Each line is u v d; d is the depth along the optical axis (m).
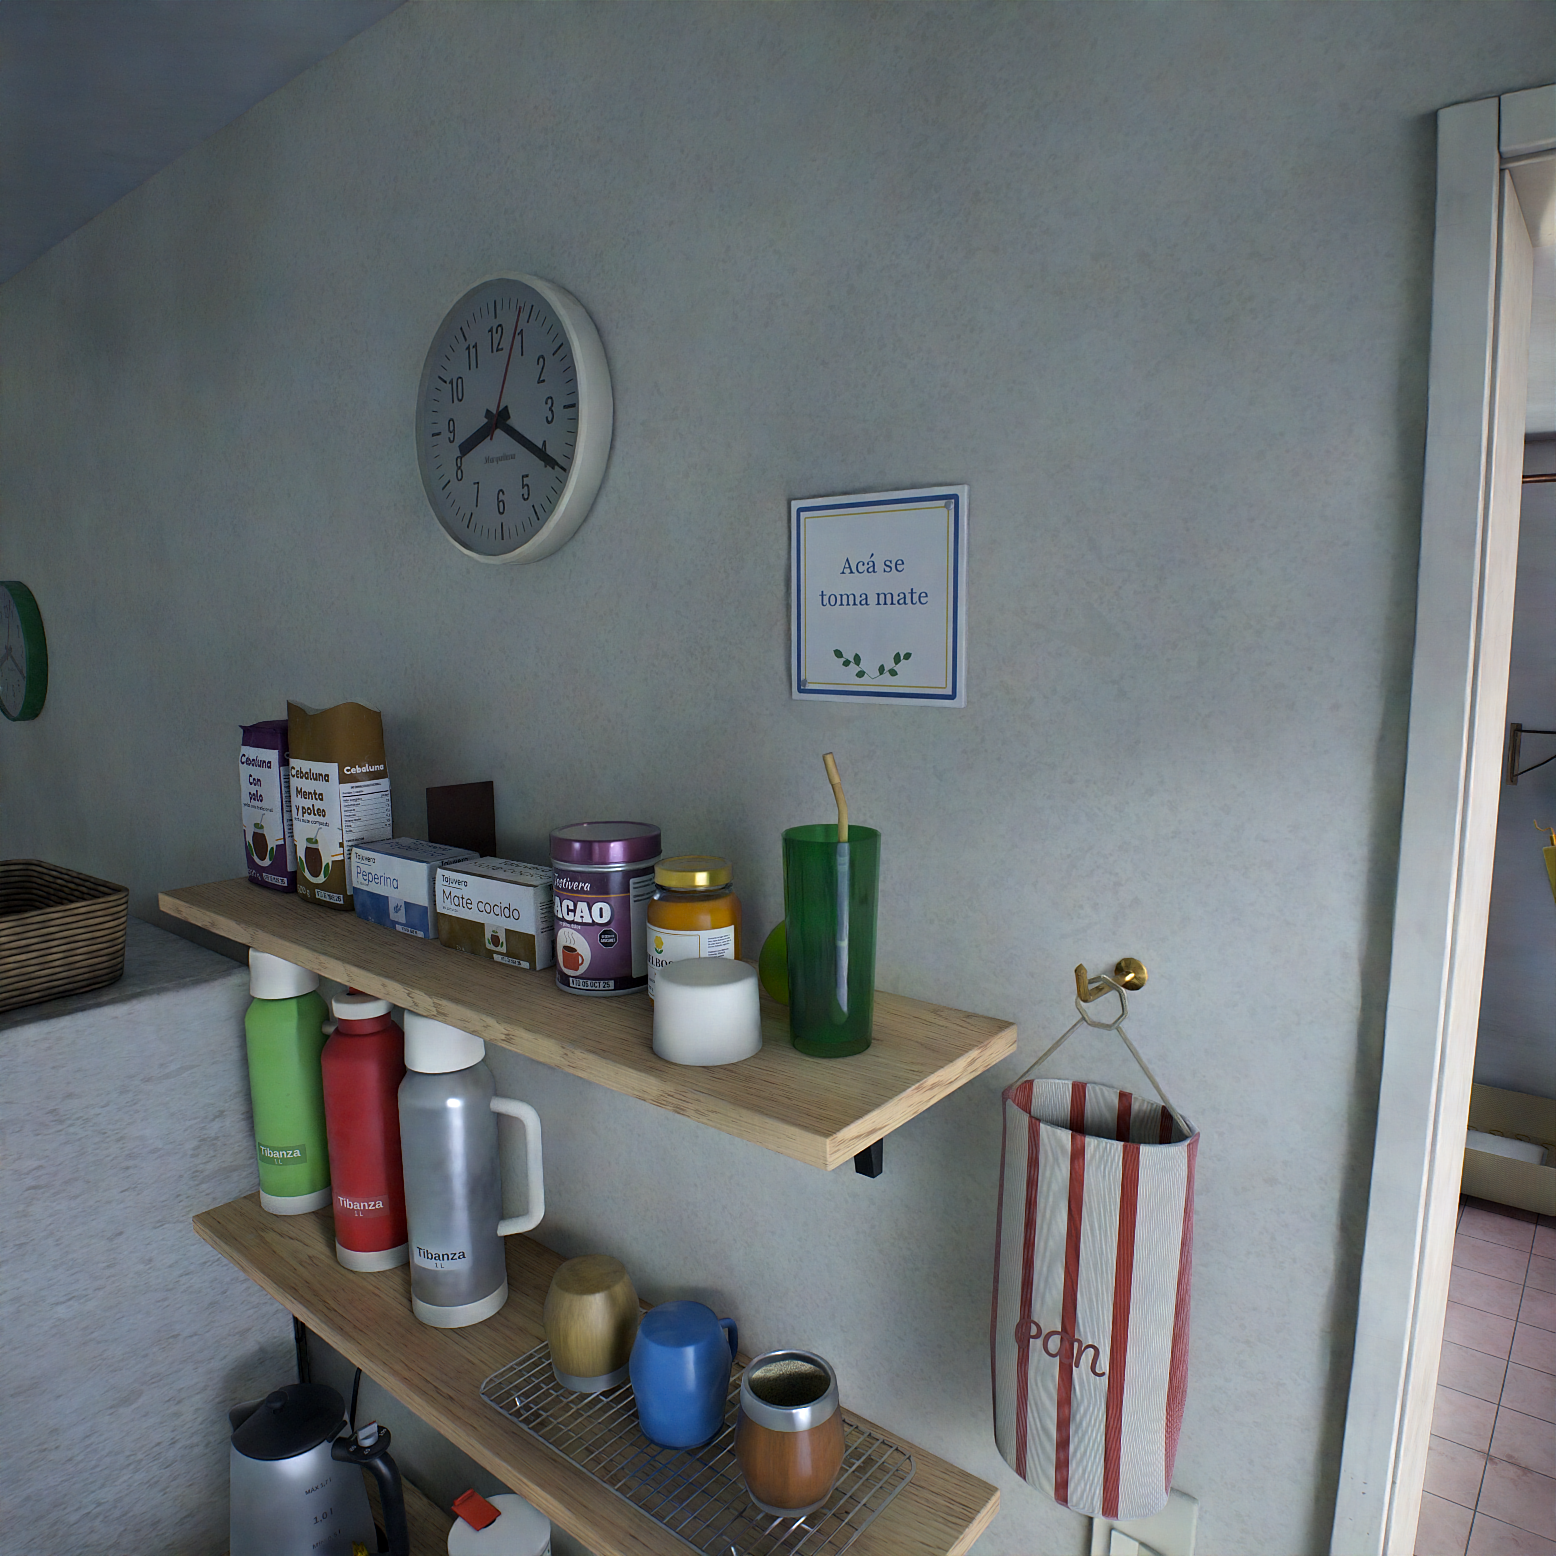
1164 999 0.682
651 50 0.861
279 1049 1.158
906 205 0.734
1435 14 0.530
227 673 1.451
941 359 0.731
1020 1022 0.749
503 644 1.063
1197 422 0.630
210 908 1.061
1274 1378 0.661
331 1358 1.494
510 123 0.977
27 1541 1.141
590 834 0.818
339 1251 1.089
